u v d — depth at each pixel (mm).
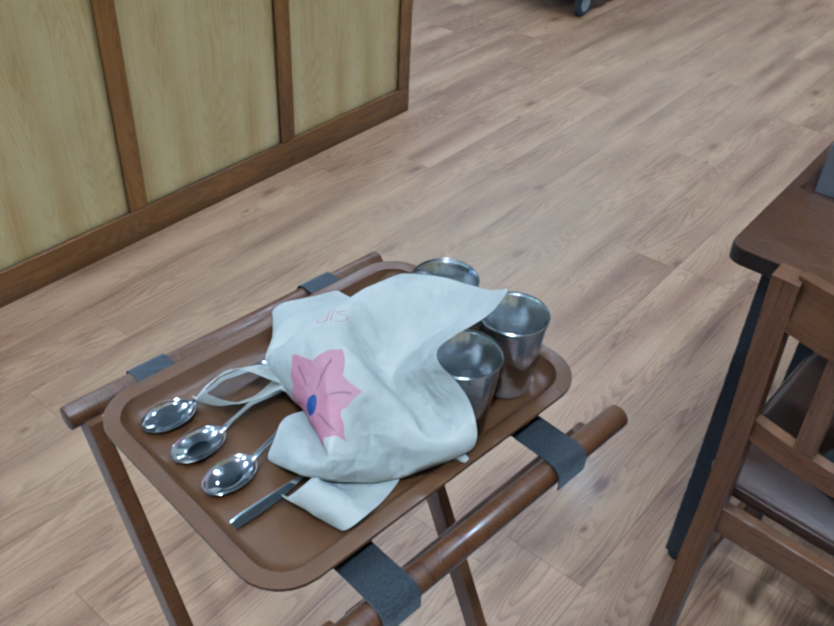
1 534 1741
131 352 2184
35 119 2161
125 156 2404
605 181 2962
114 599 1637
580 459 898
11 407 2018
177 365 939
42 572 1677
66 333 2231
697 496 1636
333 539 792
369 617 741
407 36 3140
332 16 2817
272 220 2687
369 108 3146
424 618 1632
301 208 2748
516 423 891
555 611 1655
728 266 2590
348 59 2965
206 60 2496
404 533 1783
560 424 2046
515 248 2620
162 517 1790
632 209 2825
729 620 1655
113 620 1603
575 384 2157
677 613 1472
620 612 1659
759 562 1762
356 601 1655
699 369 2220
